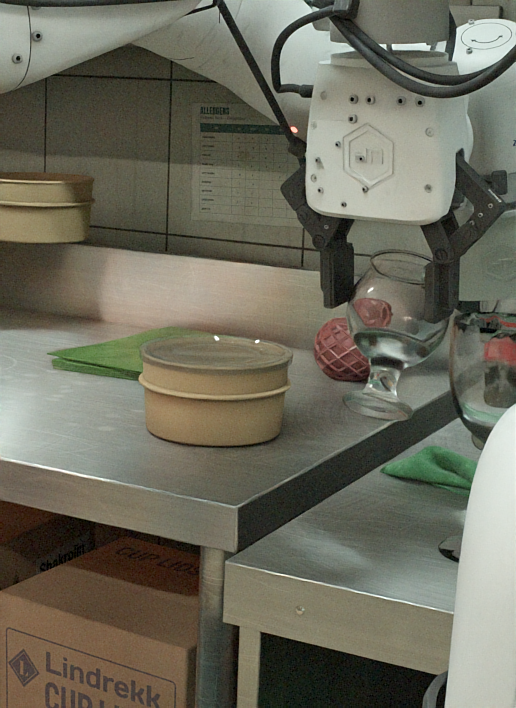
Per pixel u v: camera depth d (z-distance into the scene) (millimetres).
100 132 1782
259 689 964
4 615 1375
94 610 1337
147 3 804
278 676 991
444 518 1038
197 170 1722
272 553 946
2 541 1462
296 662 1018
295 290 1651
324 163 861
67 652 1336
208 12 891
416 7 802
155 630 1296
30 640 1361
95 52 804
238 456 1184
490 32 1009
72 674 1338
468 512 411
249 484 1104
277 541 971
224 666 1134
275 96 931
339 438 1257
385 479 1133
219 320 1708
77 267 1797
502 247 1110
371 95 826
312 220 900
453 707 403
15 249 1841
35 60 781
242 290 1685
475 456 1215
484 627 384
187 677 1262
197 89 1704
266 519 1095
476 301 1173
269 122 1663
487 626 383
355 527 1009
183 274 1722
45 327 1729
